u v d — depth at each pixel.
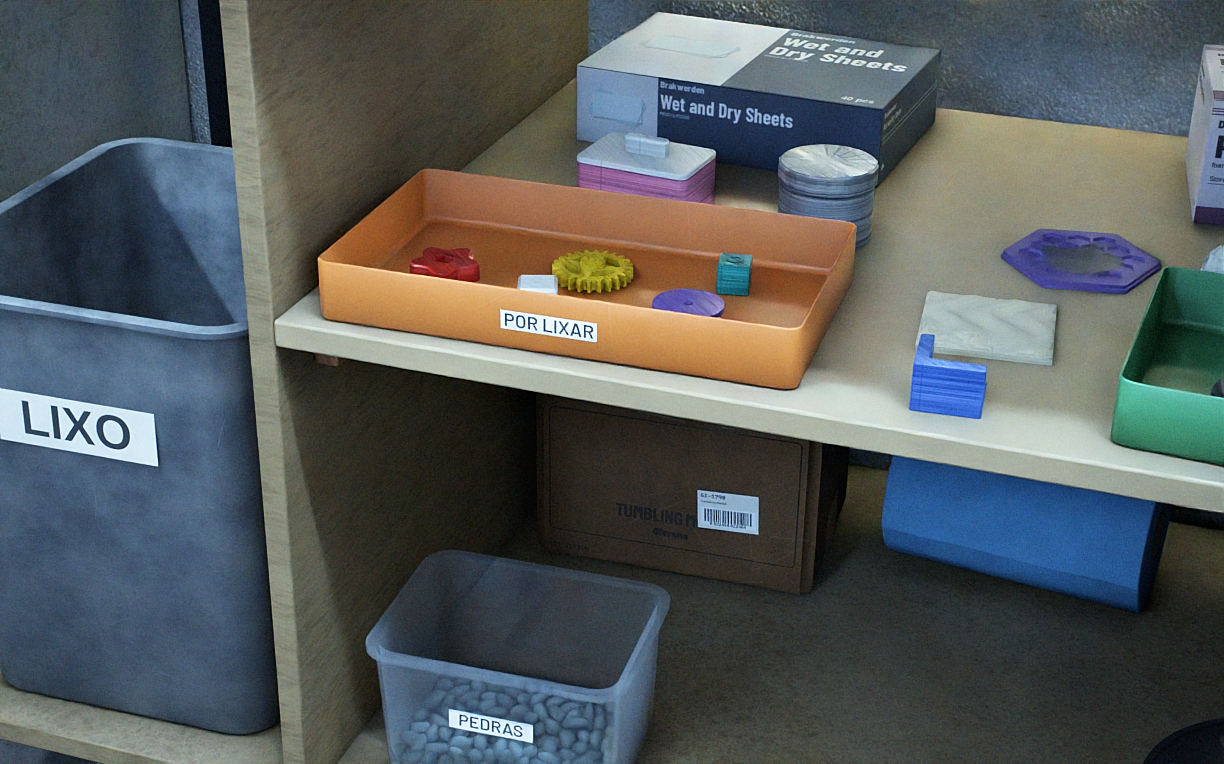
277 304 1.149
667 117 1.405
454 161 1.371
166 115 1.843
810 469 1.496
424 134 1.313
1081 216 1.317
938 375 1.039
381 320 1.133
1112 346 1.130
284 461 1.192
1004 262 1.243
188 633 1.337
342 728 1.347
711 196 1.316
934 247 1.264
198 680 1.356
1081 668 1.467
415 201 1.264
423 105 1.304
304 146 1.149
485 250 1.241
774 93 1.363
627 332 1.085
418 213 1.272
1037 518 1.489
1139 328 1.059
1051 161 1.416
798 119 1.363
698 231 1.230
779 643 1.490
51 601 1.363
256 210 1.115
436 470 1.435
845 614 1.528
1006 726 1.399
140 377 1.238
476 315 1.111
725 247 1.229
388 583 1.383
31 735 1.387
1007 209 1.327
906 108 1.397
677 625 1.510
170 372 1.228
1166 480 0.993
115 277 1.524
